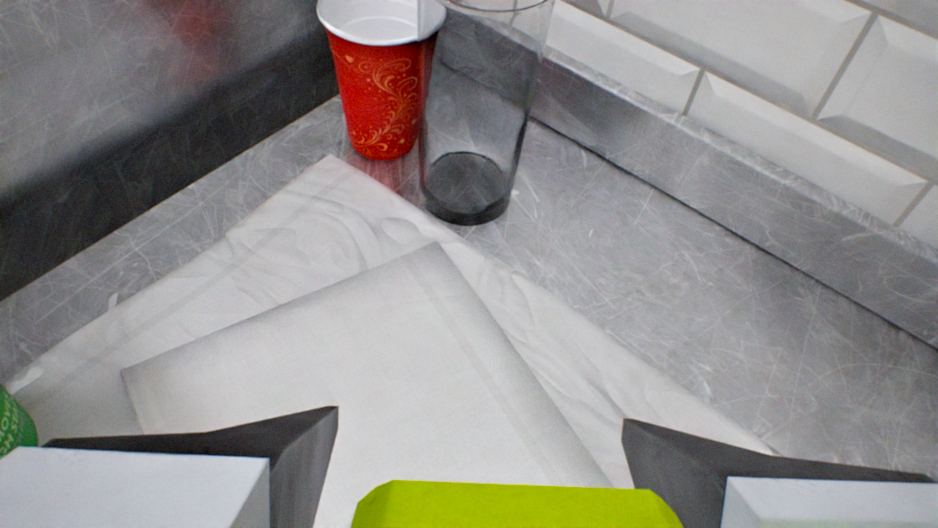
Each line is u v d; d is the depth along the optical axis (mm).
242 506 88
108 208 478
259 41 504
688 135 458
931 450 387
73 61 399
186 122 491
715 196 472
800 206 434
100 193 465
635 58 471
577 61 495
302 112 585
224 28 473
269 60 522
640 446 149
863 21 366
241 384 372
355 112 464
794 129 427
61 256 468
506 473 353
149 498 89
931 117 371
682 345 419
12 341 383
